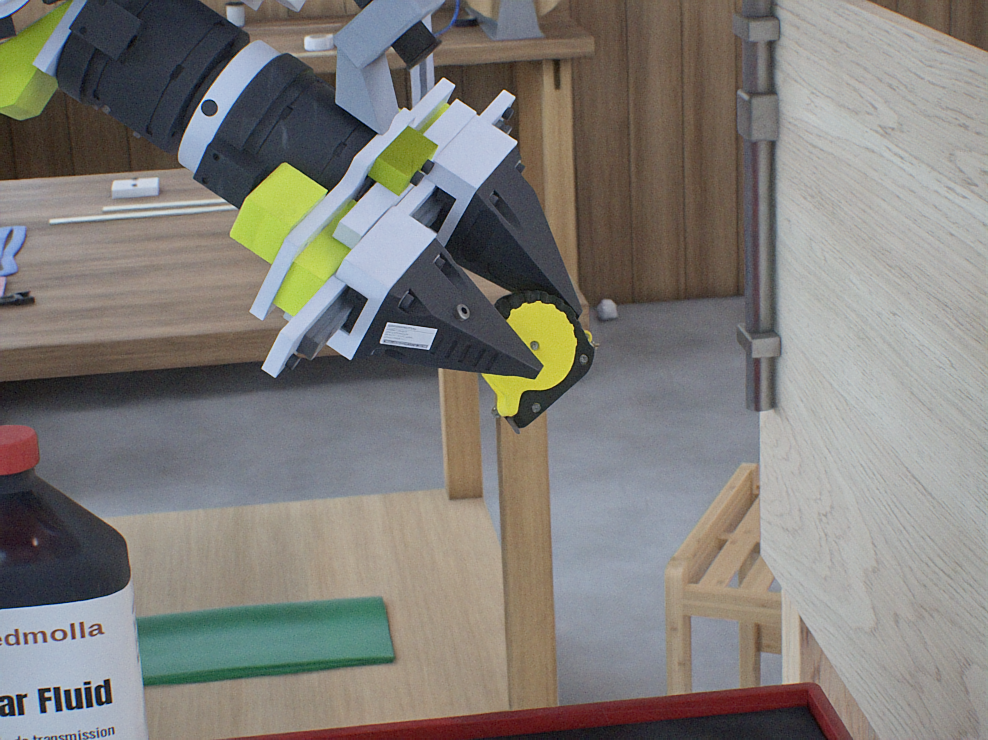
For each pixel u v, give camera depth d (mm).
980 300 1190
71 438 4664
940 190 1244
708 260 5498
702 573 2632
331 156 799
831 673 1768
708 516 2680
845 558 1521
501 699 2849
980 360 1198
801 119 1546
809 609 1639
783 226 1625
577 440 4501
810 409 1587
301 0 826
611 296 5493
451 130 843
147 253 2920
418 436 4572
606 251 5456
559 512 4104
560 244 4801
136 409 4841
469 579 3248
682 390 4795
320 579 3274
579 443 4482
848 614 1526
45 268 2864
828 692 1773
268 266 2820
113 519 3562
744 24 1593
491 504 4161
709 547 2657
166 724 2823
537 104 5189
